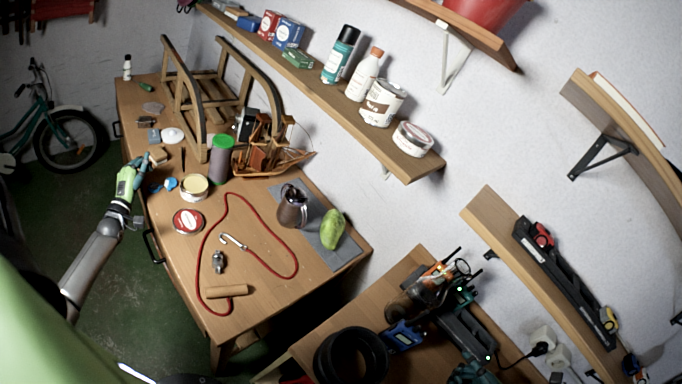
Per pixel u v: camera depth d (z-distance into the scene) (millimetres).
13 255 83
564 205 476
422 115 672
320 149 954
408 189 758
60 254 951
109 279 1044
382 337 512
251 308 584
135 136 786
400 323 485
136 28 1232
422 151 578
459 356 580
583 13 330
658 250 309
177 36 1490
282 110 1043
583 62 370
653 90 268
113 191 1389
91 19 790
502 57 363
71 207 1153
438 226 720
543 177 501
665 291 288
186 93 1052
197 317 556
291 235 793
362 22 705
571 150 442
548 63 426
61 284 321
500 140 552
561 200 480
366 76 638
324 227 808
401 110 708
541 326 550
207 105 1024
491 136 565
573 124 426
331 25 779
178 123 921
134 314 1003
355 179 881
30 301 52
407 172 522
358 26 717
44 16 573
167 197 691
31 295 56
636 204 348
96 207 1255
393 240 838
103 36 1096
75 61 1048
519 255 426
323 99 614
